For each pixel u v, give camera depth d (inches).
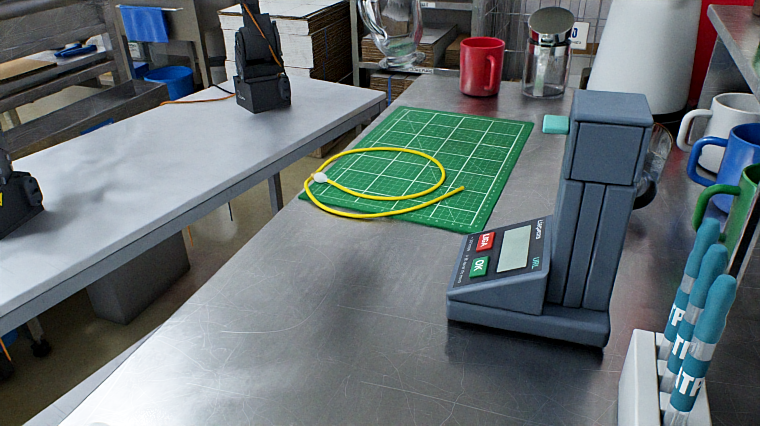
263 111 48.70
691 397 12.59
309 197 27.92
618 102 16.30
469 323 19.88
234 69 114.81
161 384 17.73
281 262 23.35
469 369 18.01
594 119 15.50
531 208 26.76
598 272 17.86
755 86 18.55
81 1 60.01
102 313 72.62
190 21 117.72
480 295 18.73
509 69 124.52
